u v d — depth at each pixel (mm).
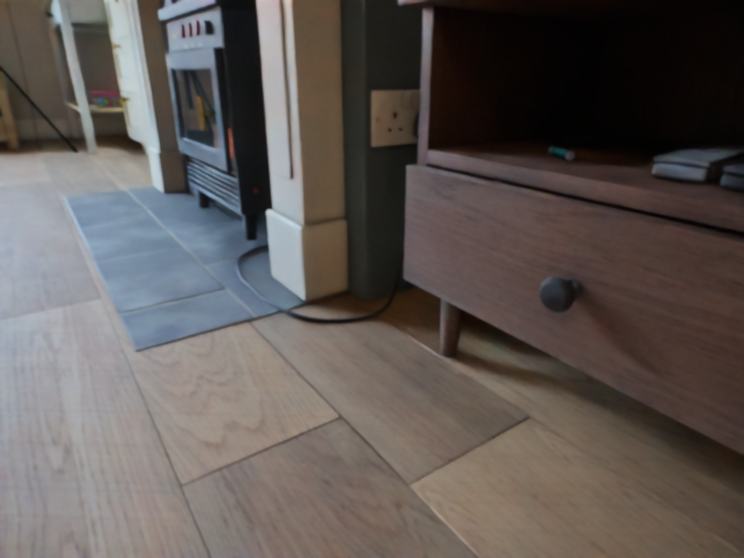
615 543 437
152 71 1552
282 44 754
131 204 1547
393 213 870
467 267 570
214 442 555
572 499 482
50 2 2497
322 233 859
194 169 1415
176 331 786
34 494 485
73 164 2245
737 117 617
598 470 518
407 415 600
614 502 479
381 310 849
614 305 428
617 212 412
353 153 822
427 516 463
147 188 1759
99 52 3124
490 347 751
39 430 572
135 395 635
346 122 819
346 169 851
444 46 579
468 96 625
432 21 560
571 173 468
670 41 660
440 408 613
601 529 451
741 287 345
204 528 450
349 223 882
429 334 787
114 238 1227
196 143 1286
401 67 784
